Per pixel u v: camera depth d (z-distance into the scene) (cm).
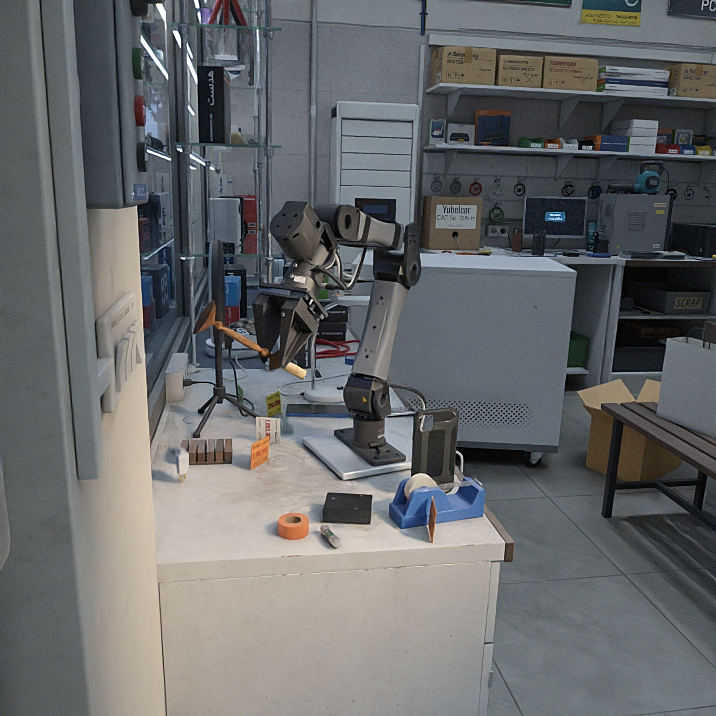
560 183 461.0
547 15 434.1
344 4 413.5
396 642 105.3
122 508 70.4
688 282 467.3
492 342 297.3
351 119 403.3
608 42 444.5
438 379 303.3
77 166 46.7
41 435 48.5
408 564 102.2
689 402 237.8
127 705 70.7
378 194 412.7
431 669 107.6
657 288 482.9
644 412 255.7
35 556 50.7
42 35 44.2
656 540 250.9
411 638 105.5
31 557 50.7
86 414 50.7
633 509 275.6
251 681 102.9
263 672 102.8
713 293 442.1
